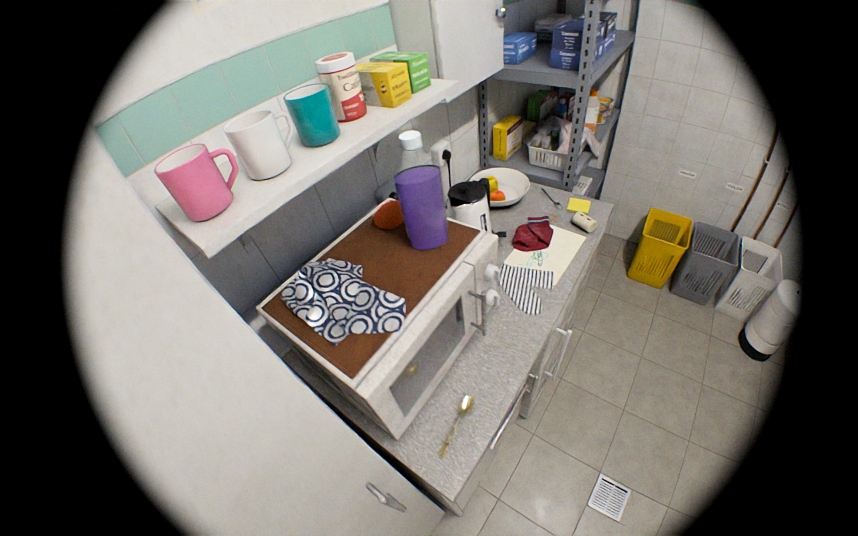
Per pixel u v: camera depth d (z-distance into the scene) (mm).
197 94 530
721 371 1523
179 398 190
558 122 1389
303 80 688
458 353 825
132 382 161
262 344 234
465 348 859
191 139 552
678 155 1711
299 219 817
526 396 1332
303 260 873
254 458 264
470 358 837
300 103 526
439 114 1127
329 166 550
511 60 1154
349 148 571
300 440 310
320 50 691
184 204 439
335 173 857
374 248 778
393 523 693
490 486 1356
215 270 680
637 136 1793
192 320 184
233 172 471
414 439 715
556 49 1038
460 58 870
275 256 797
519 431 1505
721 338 1649
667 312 1824
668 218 1899
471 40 879
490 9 894
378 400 564
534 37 1184
